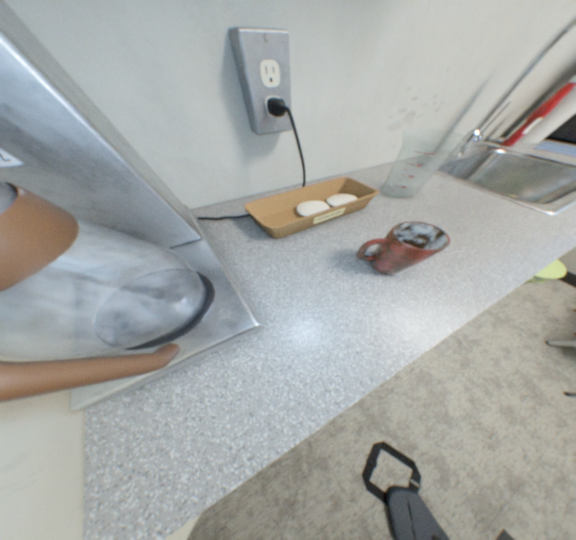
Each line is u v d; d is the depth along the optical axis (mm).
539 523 631
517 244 337
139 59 210
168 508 140
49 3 164
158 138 279
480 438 769
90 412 177
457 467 715
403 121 469
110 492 145
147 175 190
